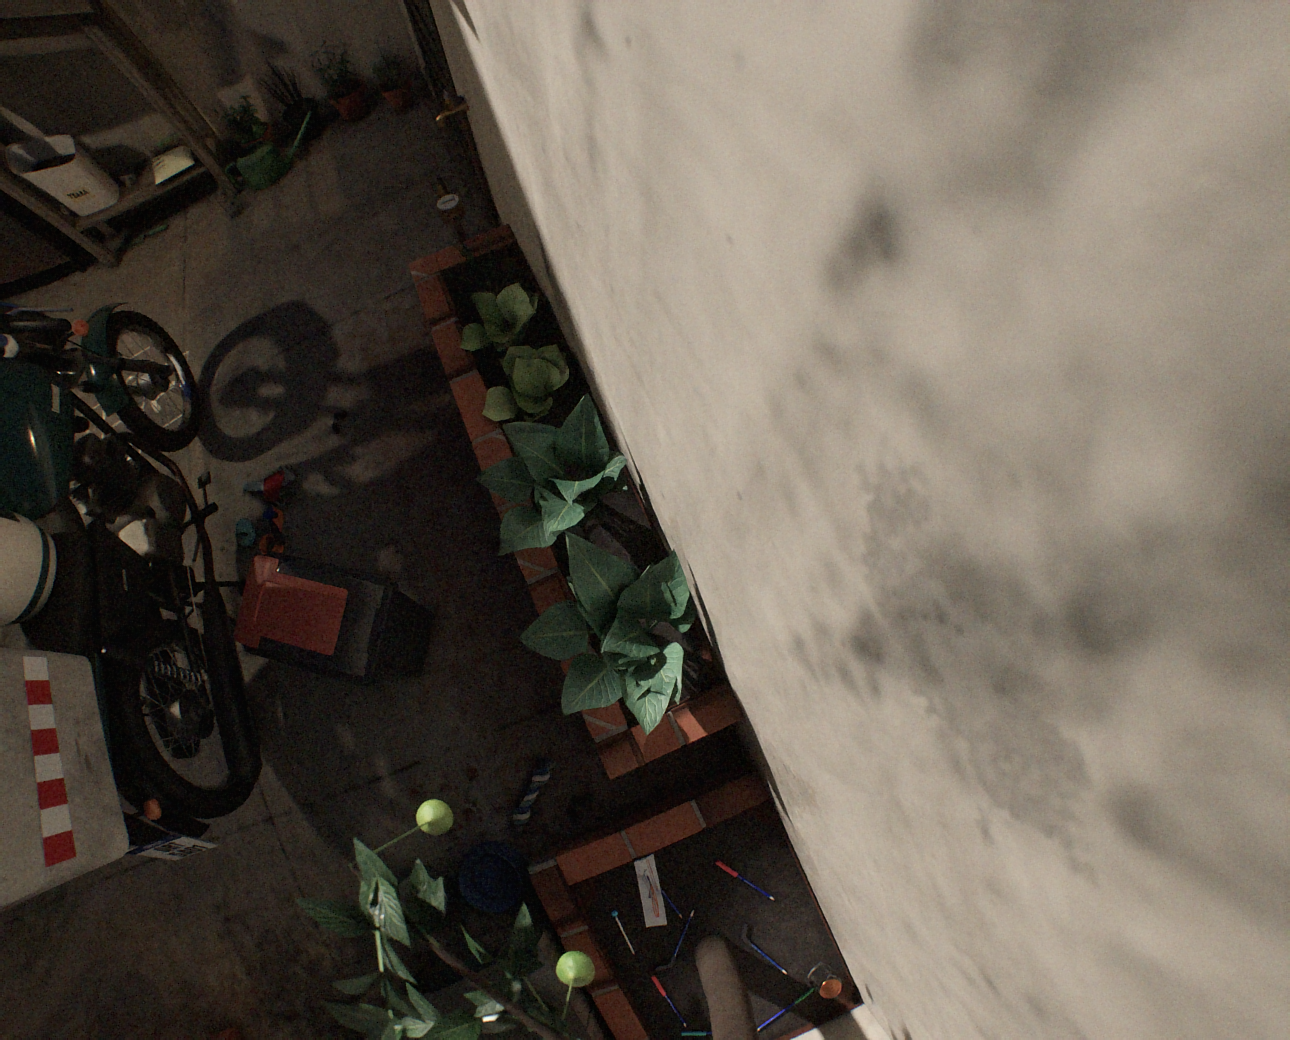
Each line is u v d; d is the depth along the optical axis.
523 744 1.688
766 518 0.572
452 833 1.626
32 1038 1.442
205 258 2.202
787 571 0.577
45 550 0.943
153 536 1.392
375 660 1.311
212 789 1.306
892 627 0.395
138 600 1.209
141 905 1.531
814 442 0.396
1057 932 0.280
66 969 1.482
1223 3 0.090
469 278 1.630
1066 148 0.121
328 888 1.575
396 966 0.410
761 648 0.841
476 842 1.620
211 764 1.665
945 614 0.317
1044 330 0.167
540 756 1.680
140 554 1.369
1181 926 0.183
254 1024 1.441
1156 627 0.162
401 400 1.959
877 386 0.291
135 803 1.044
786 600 0.622
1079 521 0.188
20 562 0.876
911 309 0.235
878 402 0.297
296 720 1.705
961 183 0.167
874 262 0.242
